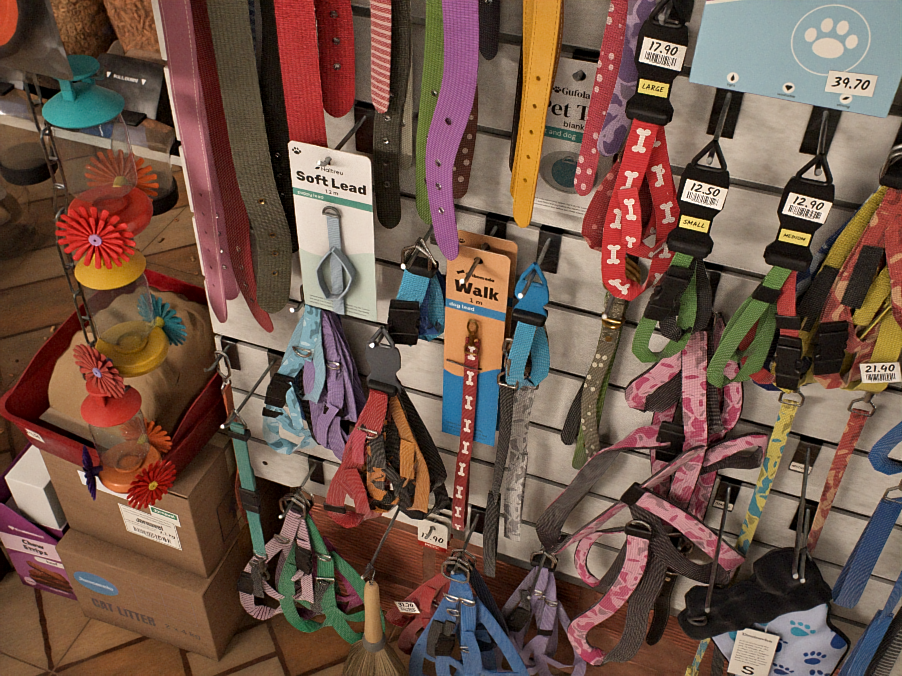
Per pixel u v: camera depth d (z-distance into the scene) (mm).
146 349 1067
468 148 941
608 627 1508
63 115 844
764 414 1067
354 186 945
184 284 1556
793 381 893
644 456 1180
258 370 1330
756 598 1144
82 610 1681
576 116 896
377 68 906
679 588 1317
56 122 844
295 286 1197
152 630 1643
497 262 981
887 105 679
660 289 855
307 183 964
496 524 1232
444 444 1293
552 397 1165
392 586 1652
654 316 875
